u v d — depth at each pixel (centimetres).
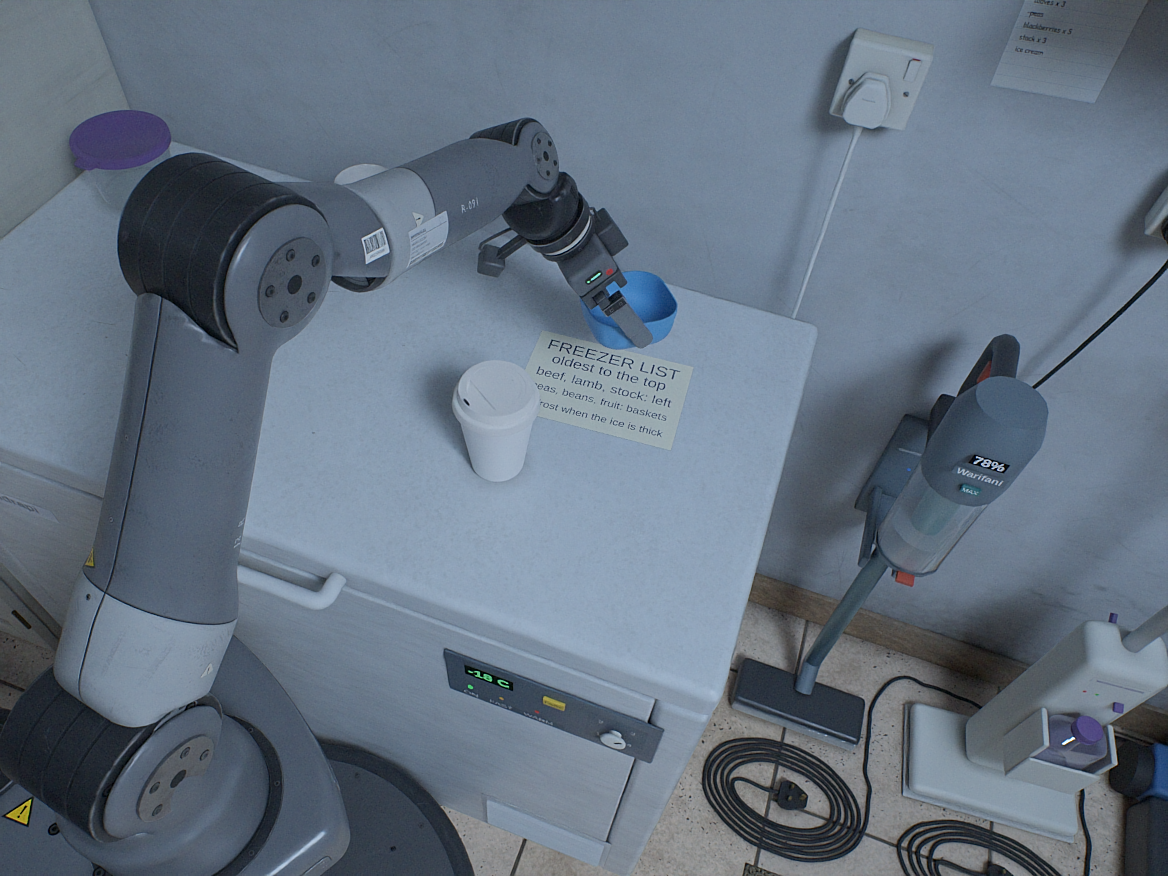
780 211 113.6
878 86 92.0
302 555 90.6
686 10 98.5
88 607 55.5
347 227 55.4
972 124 97.2
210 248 46.5
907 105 94.6
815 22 94.7
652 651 85.3
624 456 99.7
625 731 96.4
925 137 100.0
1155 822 154.3
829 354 128.9
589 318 93.2
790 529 164.0
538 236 81.6
